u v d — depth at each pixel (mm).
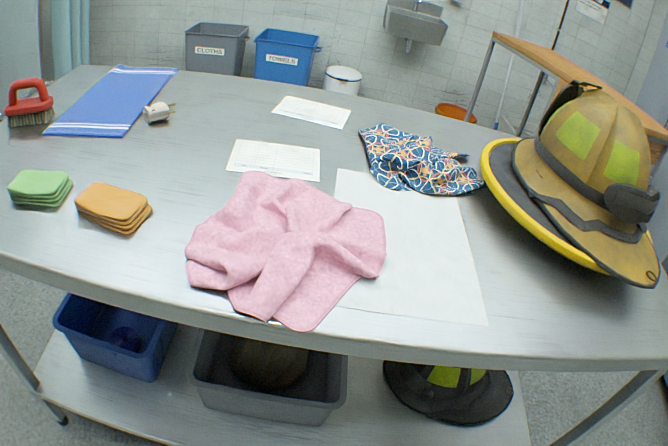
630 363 476
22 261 421
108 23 2613
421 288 517
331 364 1051
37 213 487
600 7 2227
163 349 990
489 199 720
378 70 2820
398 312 480
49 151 605
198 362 889
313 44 2675
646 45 2263
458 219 650
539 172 666
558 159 629
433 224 627
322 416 903
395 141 808
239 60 2622
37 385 834
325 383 1061
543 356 459
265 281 441
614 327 513
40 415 975
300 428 952
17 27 1652
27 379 785
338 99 942
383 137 788
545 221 610
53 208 502
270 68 2500
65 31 1887
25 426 922
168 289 445
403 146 755
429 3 2447
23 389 1018
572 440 760
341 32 2658
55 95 776
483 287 538
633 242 564
